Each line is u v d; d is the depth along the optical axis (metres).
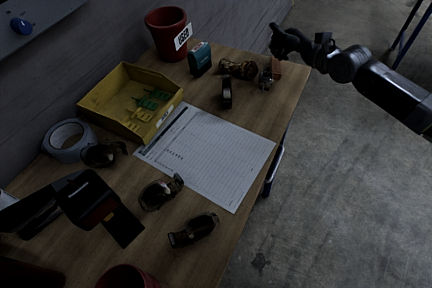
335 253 1.312
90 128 0.632
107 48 0.728
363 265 1.273
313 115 1.851
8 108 0.546
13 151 0.586
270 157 0.596
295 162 1.635
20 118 0.575
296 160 1.643
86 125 0.628
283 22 2.577
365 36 2.361
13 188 0.589
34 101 0.591
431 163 1.574
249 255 1.331
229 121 0.667
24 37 0.488
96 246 0.502
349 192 1.497
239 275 1.280
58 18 0.533
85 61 0.677
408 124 0.498
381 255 1.294
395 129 1.738
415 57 2.151
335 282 1.238
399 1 2.677
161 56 0.815
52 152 0.586
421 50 2.199
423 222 1.375
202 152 0.615
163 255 0.485
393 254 1.294
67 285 0.464
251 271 1.287
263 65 0.789
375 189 1.499
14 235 0.524
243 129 0.647
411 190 1.482
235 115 0.677
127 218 0.525
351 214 1.423
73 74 0.658
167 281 0.459
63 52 0.614
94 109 0.694
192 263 0.473
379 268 1.261
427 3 2.623
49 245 0.508
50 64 0.595
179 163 0.600
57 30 0.583
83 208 0.343
